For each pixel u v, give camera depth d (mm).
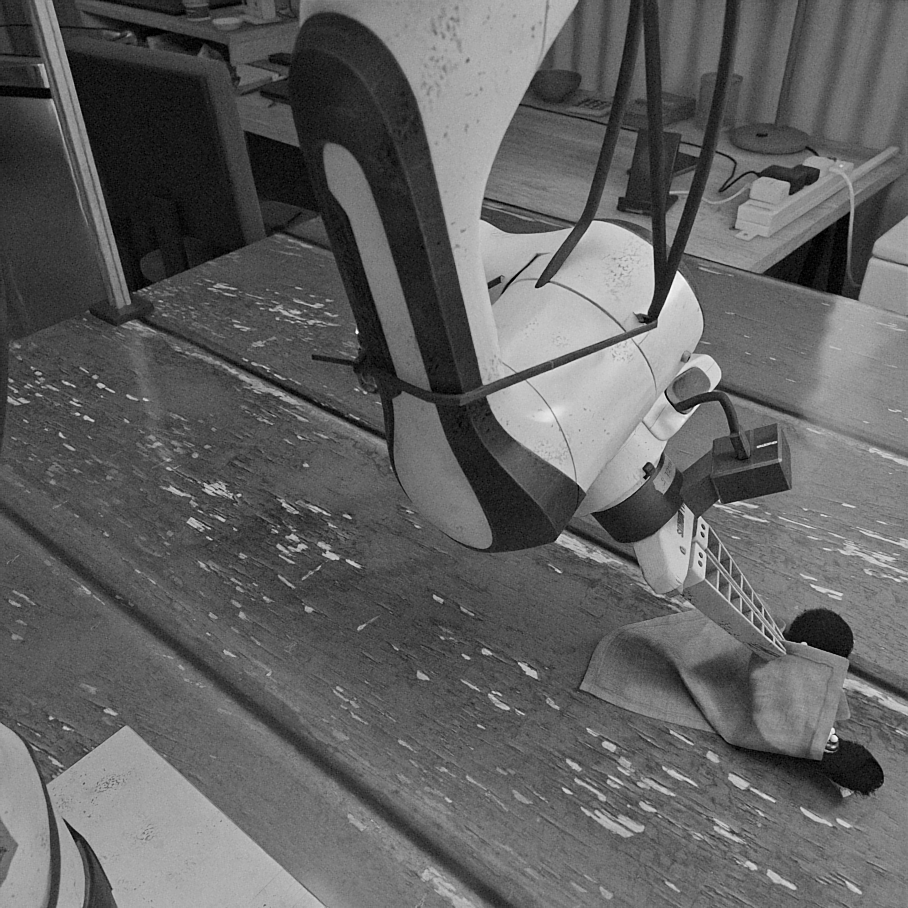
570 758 610
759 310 1139
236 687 662
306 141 302
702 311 433
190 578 756
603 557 771
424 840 563
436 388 348
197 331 1111
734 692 648
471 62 272
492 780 597
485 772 602
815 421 936
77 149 1017
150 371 1034
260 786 595
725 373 1016
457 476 382
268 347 1076
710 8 1814
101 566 769
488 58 274
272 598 736
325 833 568
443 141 284
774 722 591
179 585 750
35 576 760
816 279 1937
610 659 678
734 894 533
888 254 1320
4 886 320
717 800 583
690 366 536
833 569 756
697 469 547
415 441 387
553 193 1523
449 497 393
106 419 954
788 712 591
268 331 1109
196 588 746
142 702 652
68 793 582
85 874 394
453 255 310
